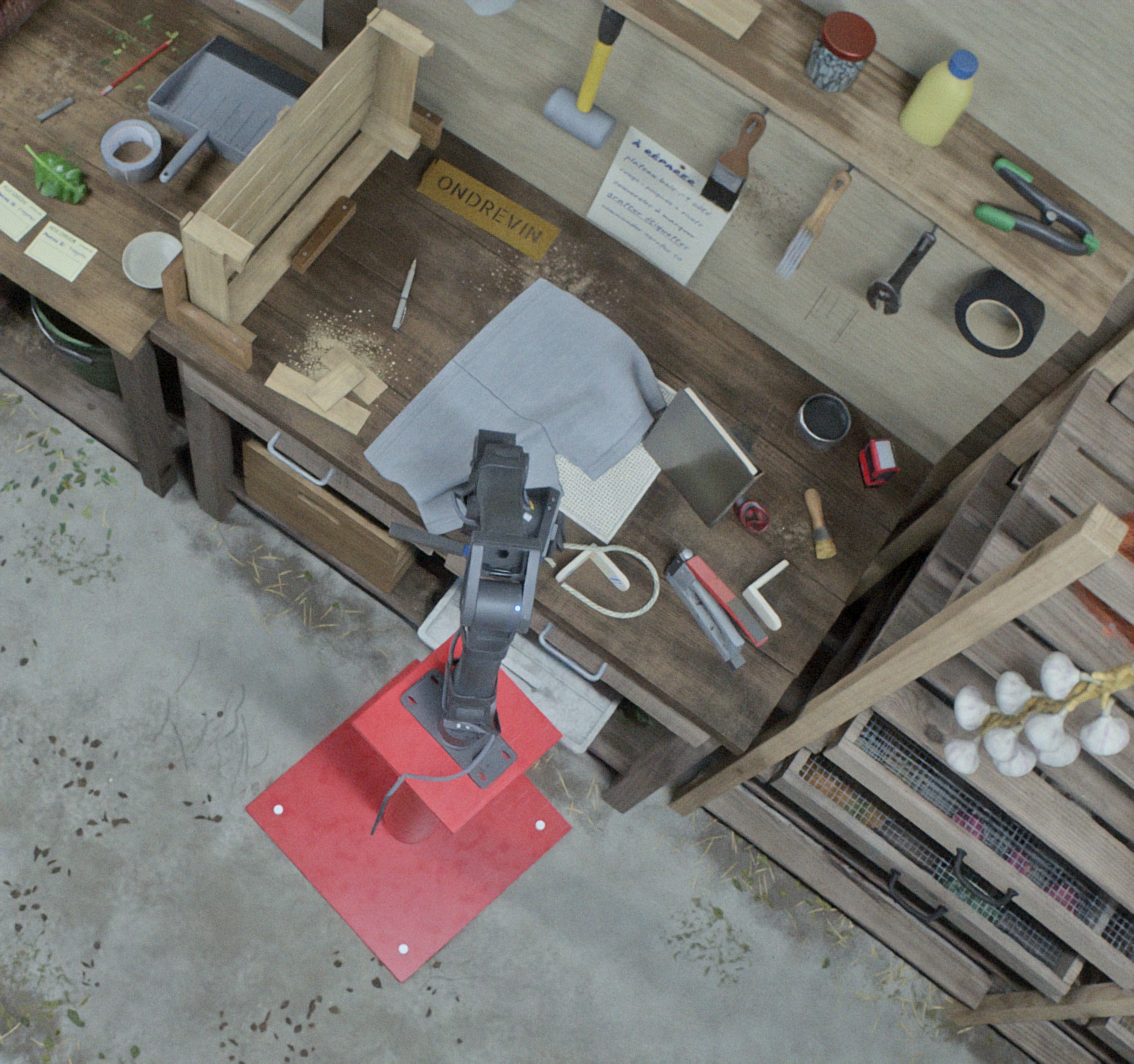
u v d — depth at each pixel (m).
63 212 2.590
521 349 2.436
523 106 2.314
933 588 2.174
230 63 2.632
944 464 2.451
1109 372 1.901
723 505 2.300
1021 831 2.974
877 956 3.166
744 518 2.376
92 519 3.314
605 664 2.464
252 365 2.437
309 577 3.291
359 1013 3.151
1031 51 1.554
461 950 3.171
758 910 3.183
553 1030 3.146
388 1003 3.154
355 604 3.283
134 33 2.649
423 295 2.457
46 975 3.163
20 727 3.243
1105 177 1.640
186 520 3.314
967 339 1.977
